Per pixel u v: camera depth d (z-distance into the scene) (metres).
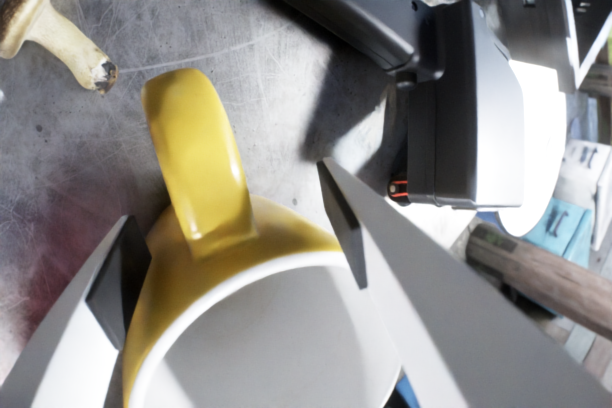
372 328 0.113
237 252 0.074
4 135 0.116
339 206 0.066
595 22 0.250
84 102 0.132
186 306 0.065
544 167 0.705
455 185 0.171
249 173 0.179
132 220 0.082
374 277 0.057
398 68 0.176
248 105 0.170
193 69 0.076
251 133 0.174
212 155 0.067
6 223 0.124
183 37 0.146
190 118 0.066
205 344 0.153
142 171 0.152
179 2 0.141
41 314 0.140
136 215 0.156
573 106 2.295
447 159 0.176
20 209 0.127
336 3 0.144
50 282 0.140
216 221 0.070
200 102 0.068
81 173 0.138
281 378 0.138
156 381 0.107
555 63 0.219
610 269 1.894
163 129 0.065
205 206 0.068
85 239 0.145
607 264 1.935
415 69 0.174
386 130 0.216
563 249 1.629
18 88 0.115
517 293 2.233
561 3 0.186
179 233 0.095
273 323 0.161
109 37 0.130
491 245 1.683
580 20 0.265
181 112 0.066
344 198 0.068
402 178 0.210
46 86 0.122
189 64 0.151
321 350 0.136
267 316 0.165
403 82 0.179
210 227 0.070
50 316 0.051
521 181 0.193
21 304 0.134
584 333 1.752
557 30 0.201
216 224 0.071
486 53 0.169
